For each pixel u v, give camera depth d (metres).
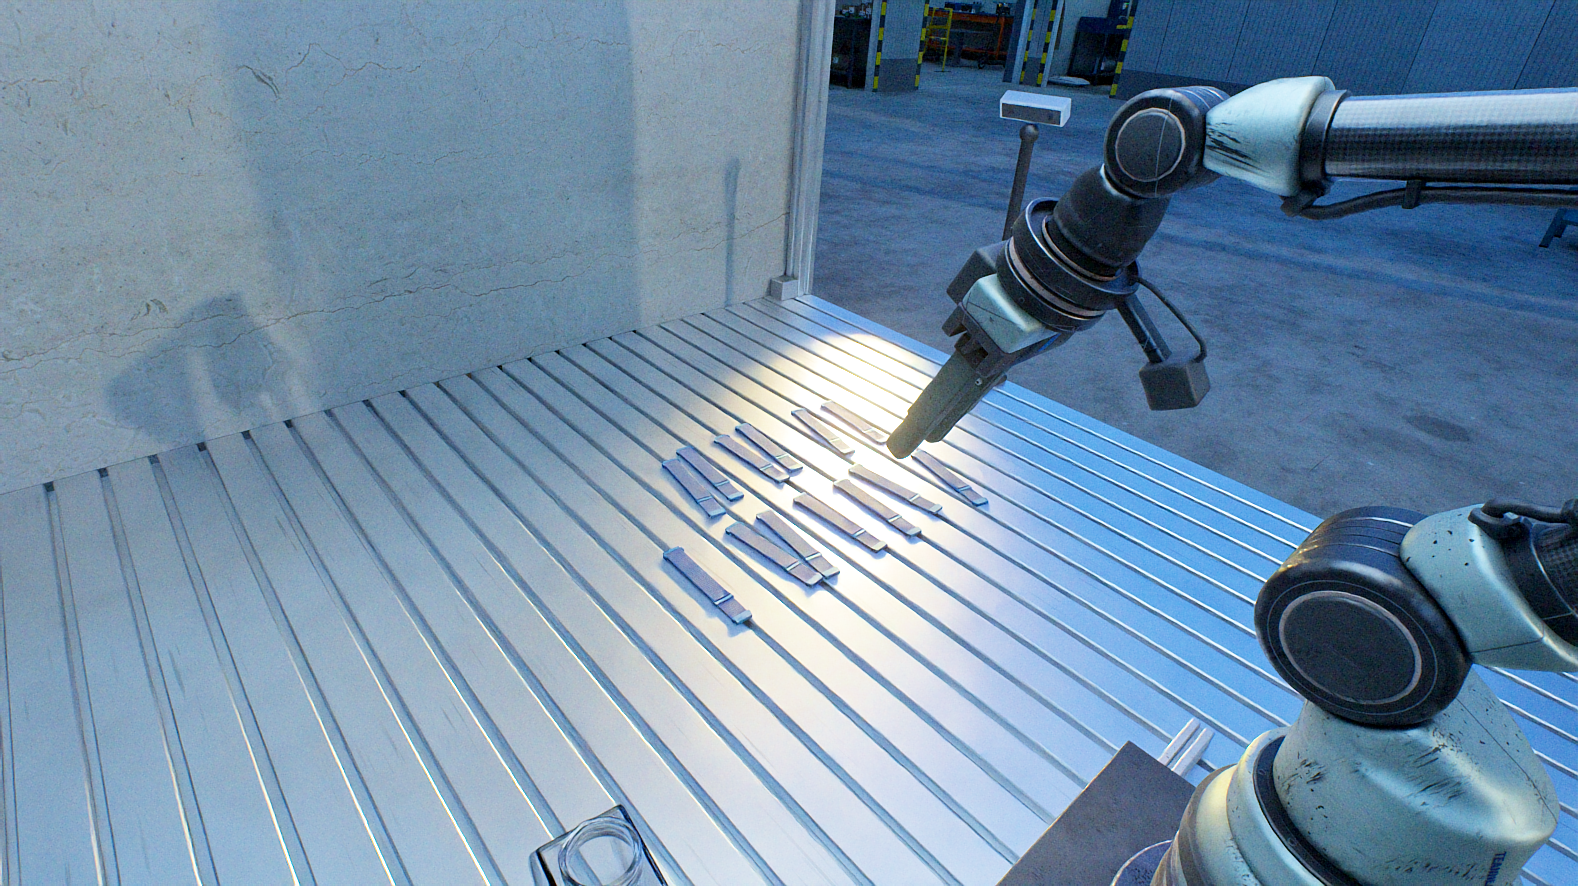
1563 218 5.357
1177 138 0.333
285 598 0.770
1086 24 13.094
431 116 1.025
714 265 1.441
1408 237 5.462
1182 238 5.087
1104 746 0.679
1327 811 0.351
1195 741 0.656
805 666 0.730
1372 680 0.323
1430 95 0.285
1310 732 0.360
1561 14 8.153
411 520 0.901
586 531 0.904
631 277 1.331
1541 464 2.749
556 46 1.095
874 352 1.354
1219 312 3.908
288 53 0.899
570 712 0.671
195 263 0.921
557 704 0.678
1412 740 0.321
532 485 0.956
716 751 0.646
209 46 0.851
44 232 0.823
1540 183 0.268
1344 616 0.324
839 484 0.988
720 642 0.750
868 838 0.588
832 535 0.903
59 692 0.661
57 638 0.712
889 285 3.975
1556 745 0.701
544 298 1.239
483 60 1.039
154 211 0.876
